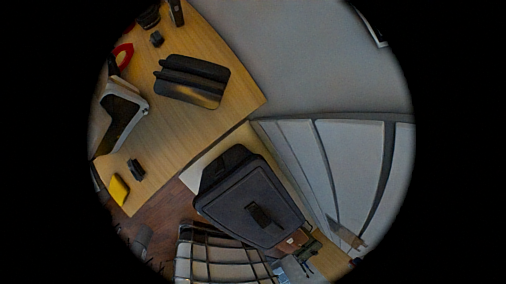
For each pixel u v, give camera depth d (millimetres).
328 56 79
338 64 76
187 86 183
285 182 584
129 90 110
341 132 101
